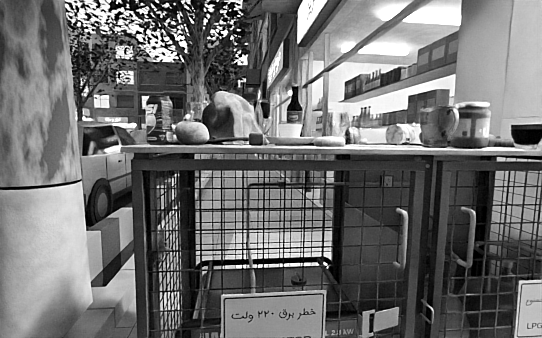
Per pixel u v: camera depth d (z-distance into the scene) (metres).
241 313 0.729
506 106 1.460
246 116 0.940
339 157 1.358
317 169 0.718
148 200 0.705
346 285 1.335
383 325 0.762
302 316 0.749
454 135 0.896
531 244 1.235
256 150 0.694
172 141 0.755
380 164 0.736
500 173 1.492
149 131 0.723
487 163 0.771
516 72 1.411
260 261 1.278
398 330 0.908
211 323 0.842
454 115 0.820
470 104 0.855
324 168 0.720
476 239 1.489
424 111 0.880
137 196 0.674
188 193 1.290
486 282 1.103
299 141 0.815
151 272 0.708
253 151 0.693
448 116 0.850
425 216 0.796
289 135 0.843
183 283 1.292
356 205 1.411
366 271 1.133
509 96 1.445
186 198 1.256
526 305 0.826
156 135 0.720
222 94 0.943
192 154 1.278
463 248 1.505
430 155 0.780
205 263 1.250
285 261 1.291
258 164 0.700
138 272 0.692
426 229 0.801
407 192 1.436
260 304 0.732
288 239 2.924
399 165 0.743
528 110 1.353
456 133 0.888
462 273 1.519
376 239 1.054
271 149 0.698
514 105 1.419
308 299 0.746
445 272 1.506
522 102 1.381
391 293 0.950
